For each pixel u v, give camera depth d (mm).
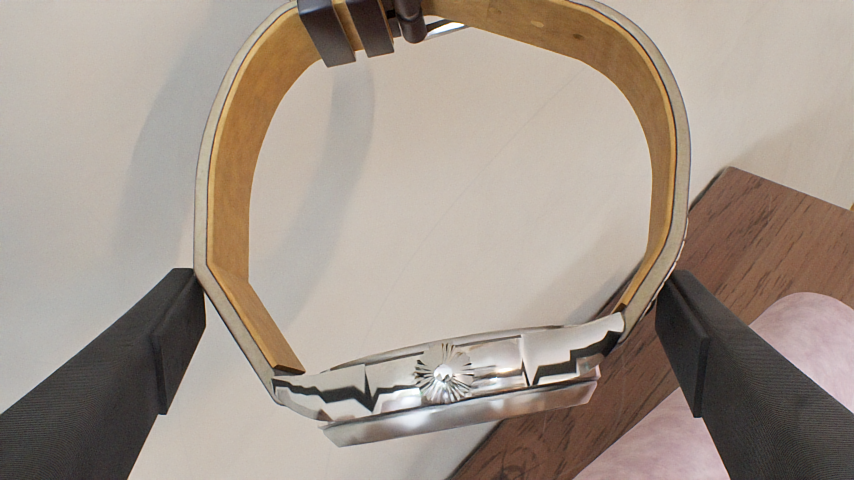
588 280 373
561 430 341
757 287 404
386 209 234
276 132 190
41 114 142
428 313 272
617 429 341
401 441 289
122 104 155
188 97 167
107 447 106
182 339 135
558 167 310
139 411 118
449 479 332
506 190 284
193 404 200
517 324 330
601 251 374
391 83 216
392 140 225
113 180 159
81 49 144
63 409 102
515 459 330
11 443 94
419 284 262
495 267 298
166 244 176
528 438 338
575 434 339
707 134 439
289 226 205
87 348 118
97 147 154
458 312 288
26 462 91
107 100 152
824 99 663
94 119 151
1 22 130
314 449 248
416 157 236
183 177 173
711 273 411
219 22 166
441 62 230
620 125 342
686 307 133
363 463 274
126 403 113
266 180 193
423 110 231
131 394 115
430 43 223
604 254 378
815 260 420
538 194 304
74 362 114
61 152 148
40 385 108
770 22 466
